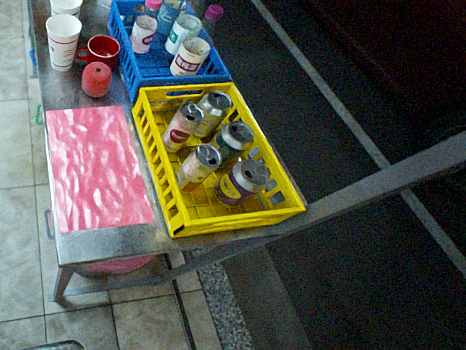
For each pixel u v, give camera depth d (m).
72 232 0.605
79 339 1.262
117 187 0.666
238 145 0.613
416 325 1.569
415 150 2.168
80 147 0.716
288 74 2.565
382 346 1.505
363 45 2.429
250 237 0.626
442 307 1.627
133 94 0.768
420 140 2.131
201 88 0.726
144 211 0.640
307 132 2.229
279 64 2.628
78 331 1.278
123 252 0.591
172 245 0.605
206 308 1.362
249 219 0.583
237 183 0.575
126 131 0.752
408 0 2.110
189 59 0.731
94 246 0.593
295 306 1.576
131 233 0.613
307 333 1.512
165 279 1.255
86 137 0.733
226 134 0.624
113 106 0.793
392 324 1.563
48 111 0.769
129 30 0.965
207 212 0.645
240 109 0.706
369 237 1.815
